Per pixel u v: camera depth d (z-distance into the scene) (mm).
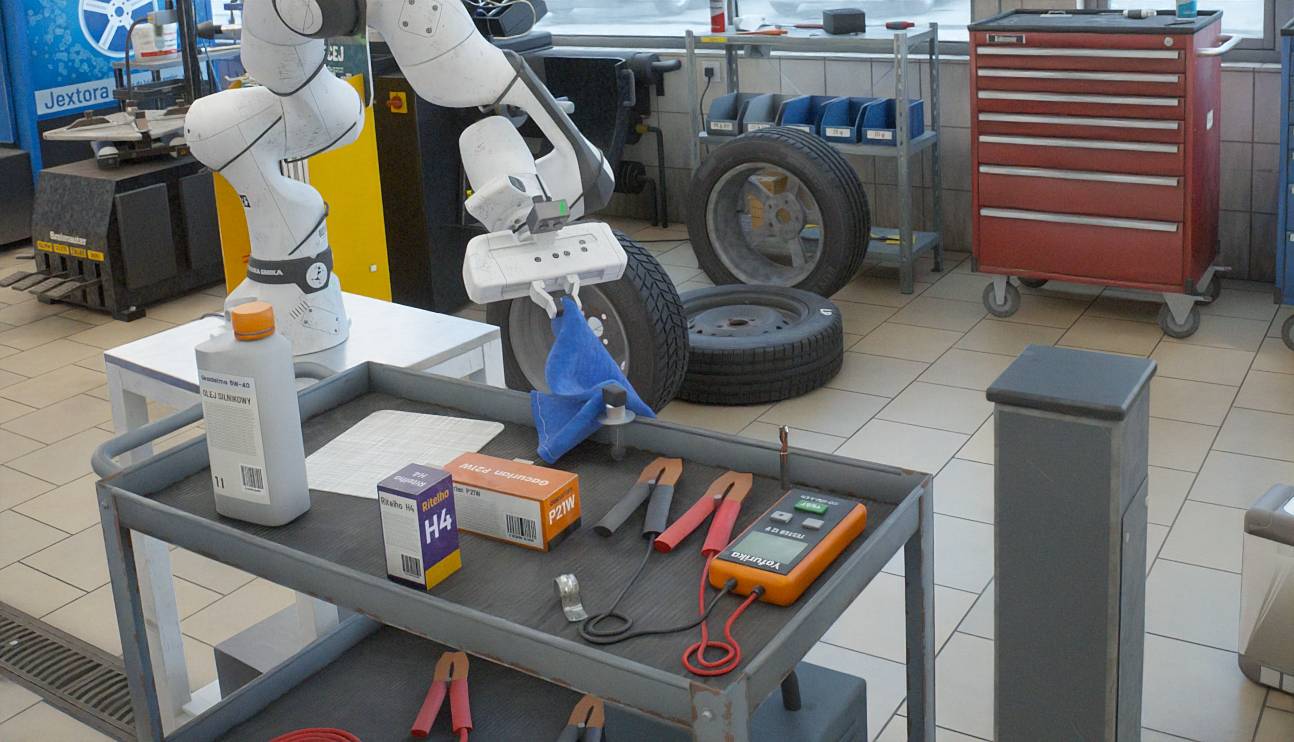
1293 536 2169
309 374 1715
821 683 1300
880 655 2441
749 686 1000
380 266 4217
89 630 2659
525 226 1664
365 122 4138
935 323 4256
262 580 2842
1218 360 3774
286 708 1587
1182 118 3800
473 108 4544
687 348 3409
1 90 5836
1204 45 3893
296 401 1368
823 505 1267
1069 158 4003
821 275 4275
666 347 3319
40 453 3580
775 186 4866
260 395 1326
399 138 4491
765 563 1171
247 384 1326
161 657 1997
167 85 5843
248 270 1908
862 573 1175
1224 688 2258
